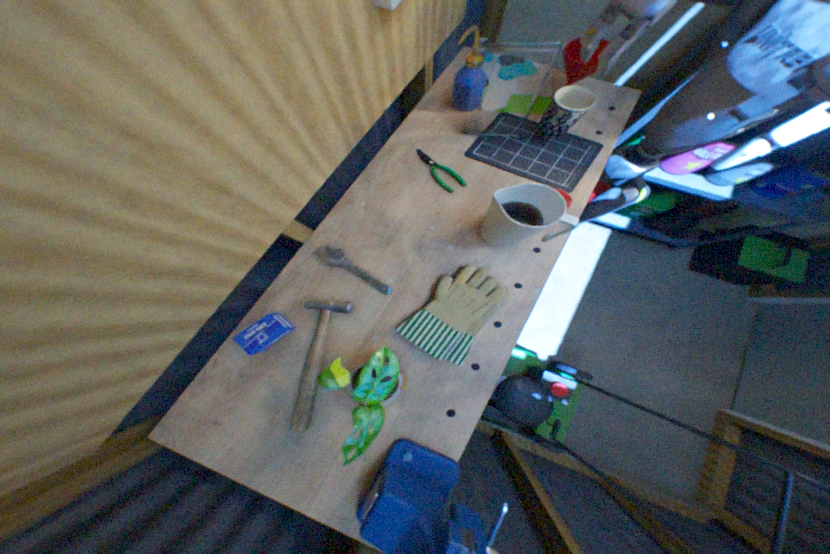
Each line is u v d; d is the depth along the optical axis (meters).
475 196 0.495
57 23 0.136
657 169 0.923
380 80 0.407
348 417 0.386
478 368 0.404
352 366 0.407
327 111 0.343
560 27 0.751
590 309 1.282
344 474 0.365
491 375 0.402
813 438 0.905
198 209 0.261
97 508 0.380
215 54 0.203
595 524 0.758
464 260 0.457
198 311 0.337
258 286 0.537
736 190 0.896
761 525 0.912
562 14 0.720
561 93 0.458
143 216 0.221
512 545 0.573
